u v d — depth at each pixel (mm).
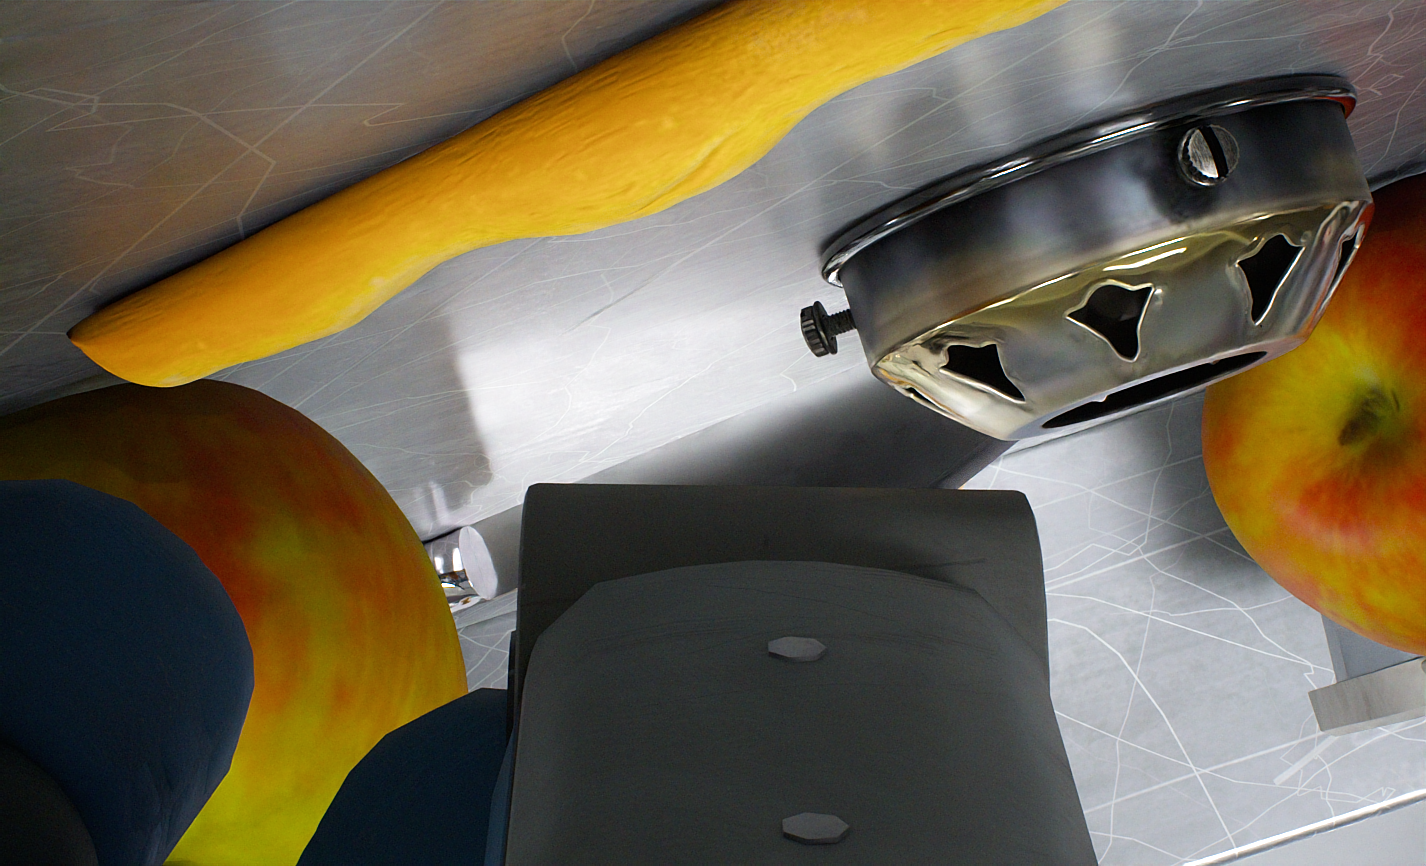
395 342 407
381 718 354
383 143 308
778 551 143
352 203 314
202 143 288
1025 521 146
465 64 289
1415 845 802
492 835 133
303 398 425
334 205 315
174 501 351
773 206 397
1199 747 784
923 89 358
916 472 553
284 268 317
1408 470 501
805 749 120
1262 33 386
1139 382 420
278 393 416
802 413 564
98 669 201
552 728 127
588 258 393
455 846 185
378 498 369
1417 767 782
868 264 425
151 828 203
